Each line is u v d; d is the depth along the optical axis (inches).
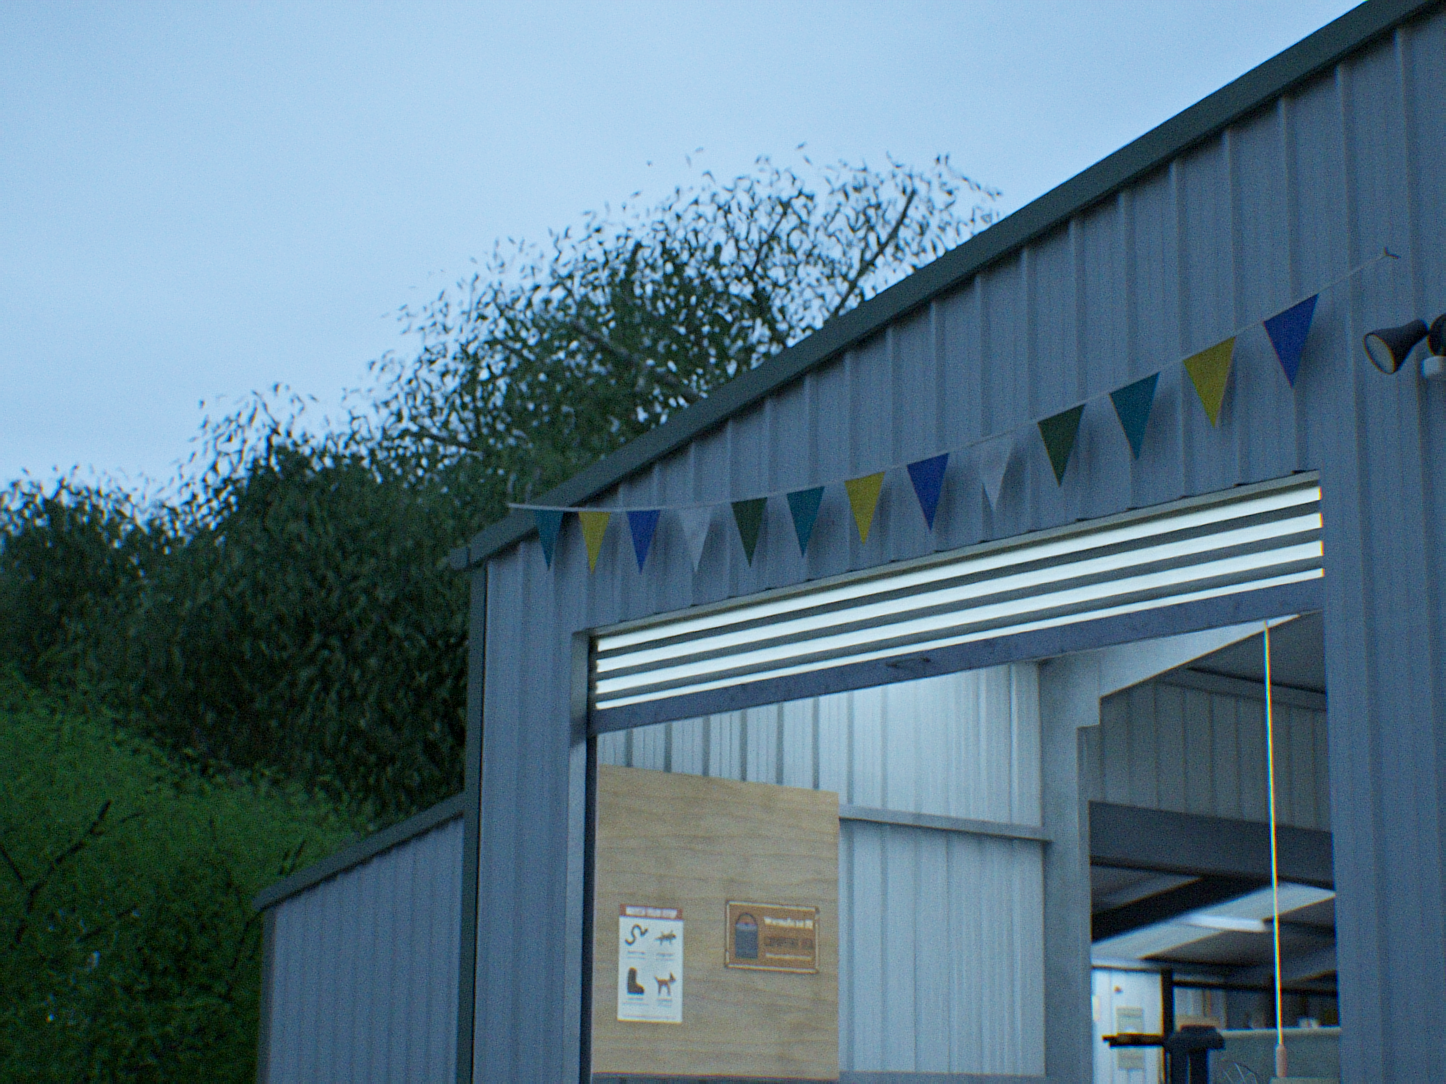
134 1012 746.39
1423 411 266.69
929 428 321.48
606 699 368.08
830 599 336.79
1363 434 272.12
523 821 372.16
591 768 370.11
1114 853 463.19
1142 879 738.94
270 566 1198.50
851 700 432.84
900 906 432.19
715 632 352.17
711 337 1350.44
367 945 611.12
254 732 1222.89
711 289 1349.15
